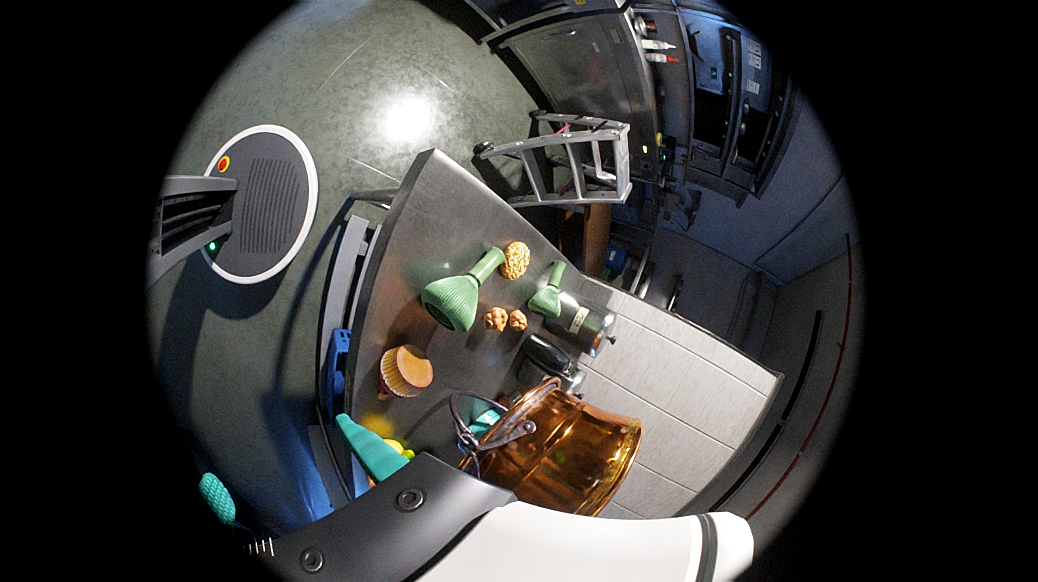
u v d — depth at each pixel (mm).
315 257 673
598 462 176
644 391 514
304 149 324
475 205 245
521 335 481
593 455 186
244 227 257
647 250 2308
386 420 269
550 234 1997
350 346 222
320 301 757
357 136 575
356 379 208
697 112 1244
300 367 731
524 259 340
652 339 532
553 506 150
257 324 493
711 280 2214
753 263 1604
